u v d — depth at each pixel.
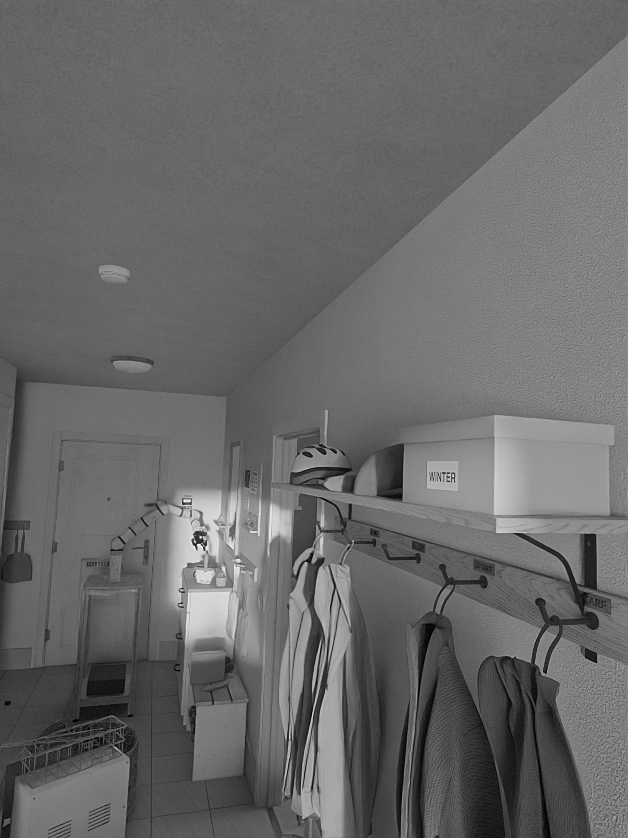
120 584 4.038
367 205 1.420
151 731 3.737
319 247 1.700
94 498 5.032
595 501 0.775
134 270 1.970
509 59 0.905
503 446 0.731
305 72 0.953
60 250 1.810
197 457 5.329
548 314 0.978
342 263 1.824
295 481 1.721
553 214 0.983
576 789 0.703
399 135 1.120
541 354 0.990
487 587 1.069
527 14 0.816
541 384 0.984
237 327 2.718
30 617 4.808
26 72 0.981
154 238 1.683
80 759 2.283
